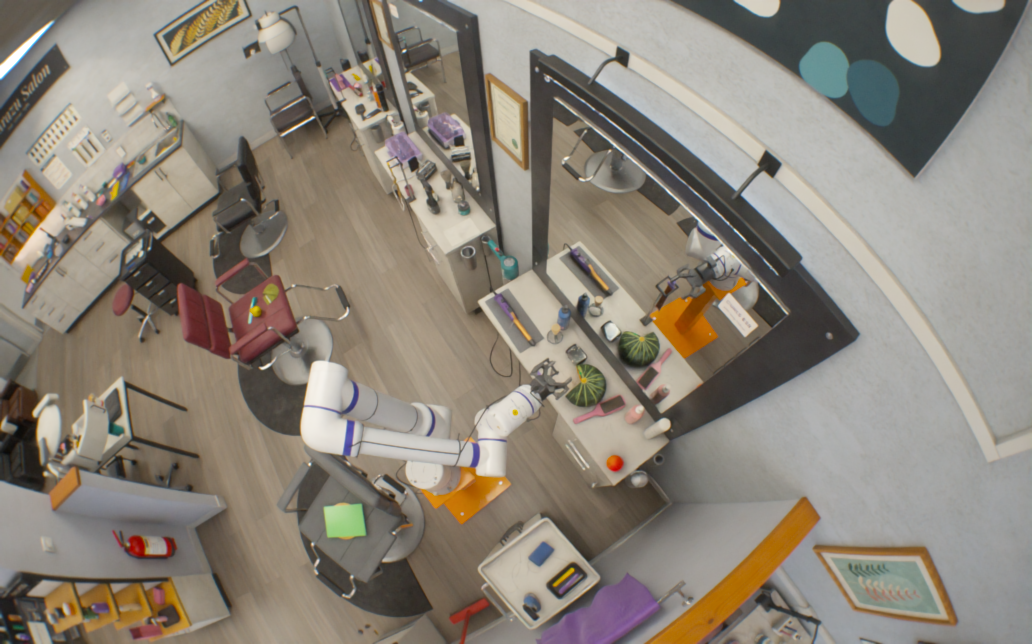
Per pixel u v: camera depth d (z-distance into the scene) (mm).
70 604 662
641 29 678
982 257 317
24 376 2611
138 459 2360
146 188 2820
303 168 3735
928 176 357
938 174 339
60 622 574
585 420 1758
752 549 980
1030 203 207
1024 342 270
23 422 2015
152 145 2899
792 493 1057
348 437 1073
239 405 2632
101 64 1819
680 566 1260
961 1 154
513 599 1454
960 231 341
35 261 2325
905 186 402
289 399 2655
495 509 2355
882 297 532
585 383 1727
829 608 1070
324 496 1862
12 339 2359
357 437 1086
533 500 2379
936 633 490
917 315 459
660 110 789
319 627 1940
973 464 404
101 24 1515
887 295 505
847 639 993
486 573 1507
